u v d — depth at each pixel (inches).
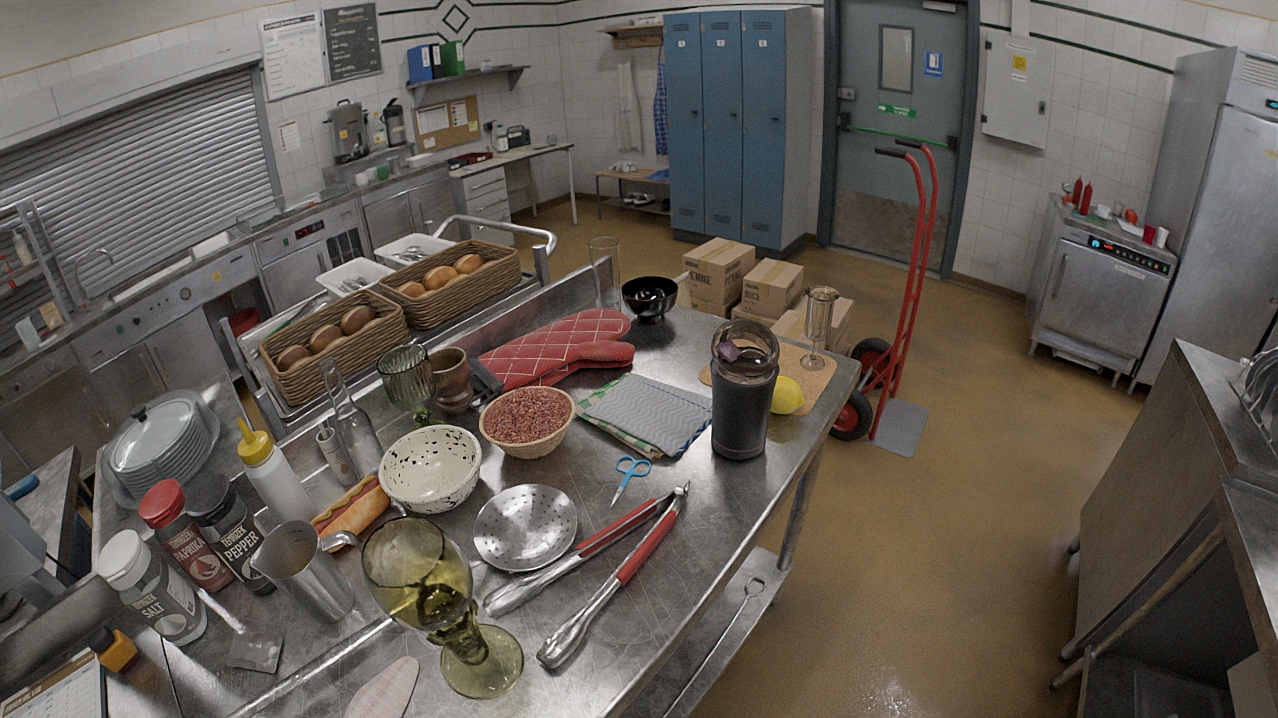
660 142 165.80
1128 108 70.54
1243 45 43.12
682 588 21.45
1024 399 80.75
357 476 27.88
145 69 60.85
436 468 28.48
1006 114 91.16
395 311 36.76
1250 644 19.13
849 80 121.64
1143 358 70.30
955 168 114.54
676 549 23.41
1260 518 16.05
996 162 102.70
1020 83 84.72
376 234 112.15
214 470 27.44
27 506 19.81
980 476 66.47
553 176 193.48
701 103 127.12
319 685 15.90
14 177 46.12
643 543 22.74
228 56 76.82
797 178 131.96
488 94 155.38
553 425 27.84
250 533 18.67
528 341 37.27
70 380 55.09
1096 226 69.74
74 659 12.31
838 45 116.98
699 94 126.03
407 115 134.31
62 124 49.25
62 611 12.75
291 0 88.50
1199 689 21.59
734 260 88.57
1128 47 63.36
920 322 108.08
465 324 41.76
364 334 34.71
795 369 35.49
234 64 79.05
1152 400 37.03
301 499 22.91
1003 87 88.25
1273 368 19.55
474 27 139.59
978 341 99.70
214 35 71.37
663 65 148.19
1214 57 40.69
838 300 86.30
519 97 166.30
